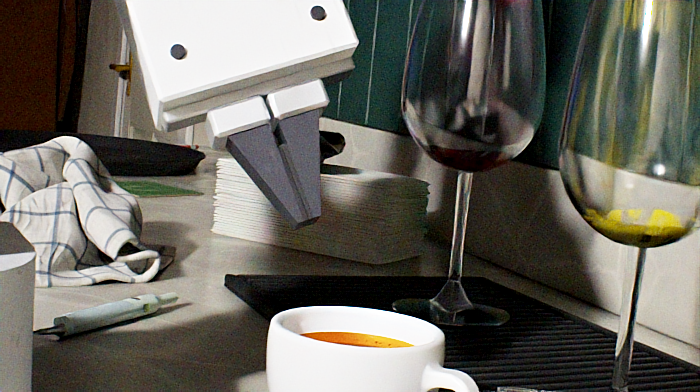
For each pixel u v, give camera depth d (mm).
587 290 763
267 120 413
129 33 425
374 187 850
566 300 771
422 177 1037
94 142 1548
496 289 758
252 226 900
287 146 415
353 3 1263
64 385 460
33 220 691
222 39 409
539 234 831
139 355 523
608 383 526
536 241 834
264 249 867
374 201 849
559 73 833
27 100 3603
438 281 758
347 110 1257
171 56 401
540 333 625
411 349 373
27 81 3598
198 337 571
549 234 817
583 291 768
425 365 377
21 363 360
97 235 688
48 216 698
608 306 738
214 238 894
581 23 808
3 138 1477
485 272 858
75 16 3647
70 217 701
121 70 2851
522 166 863
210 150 1726
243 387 491
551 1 851
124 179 1230
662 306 681
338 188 863
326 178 864
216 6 412
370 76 1200
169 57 401
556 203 811
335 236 863
